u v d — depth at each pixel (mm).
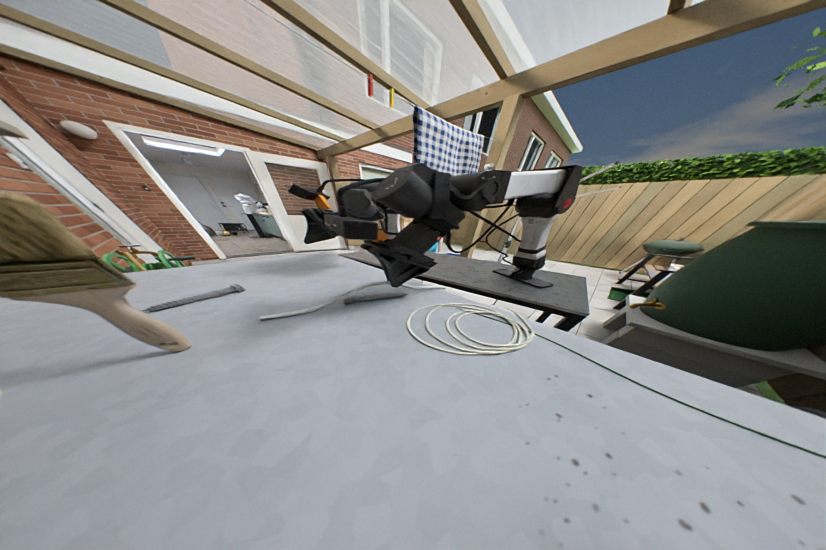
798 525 97
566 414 147
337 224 178
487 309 306
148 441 120
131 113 1618
